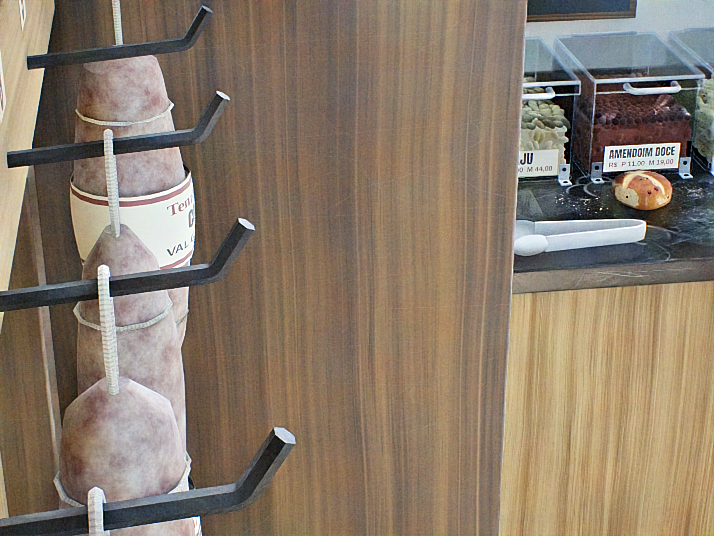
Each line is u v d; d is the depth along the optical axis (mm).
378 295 1037
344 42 950
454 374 1076
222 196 986
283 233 1005
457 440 1102
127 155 774
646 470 2298
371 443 1092
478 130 992
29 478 933
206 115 545
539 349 2169
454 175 1004
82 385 580
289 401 1065
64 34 921
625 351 2193
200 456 1075
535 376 2189
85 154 544
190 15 927
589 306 2148
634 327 2176
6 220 526
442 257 1031
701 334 2199
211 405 1057
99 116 770
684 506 2341
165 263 804
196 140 548
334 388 1066
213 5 927
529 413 2217
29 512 944
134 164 776
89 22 920
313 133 975
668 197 2286
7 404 907
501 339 1068
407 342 1058
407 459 1103
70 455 452
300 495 1104
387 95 971
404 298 1041
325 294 1030
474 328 1061
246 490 333
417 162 996
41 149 543
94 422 447
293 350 1047
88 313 562
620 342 2184
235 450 1077
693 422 2269
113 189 541
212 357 1040
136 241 562
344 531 1125
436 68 967
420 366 1068
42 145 951
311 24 941
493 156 1002
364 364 1061
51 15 818
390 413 1083
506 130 995
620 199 2299
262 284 1020
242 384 1053
